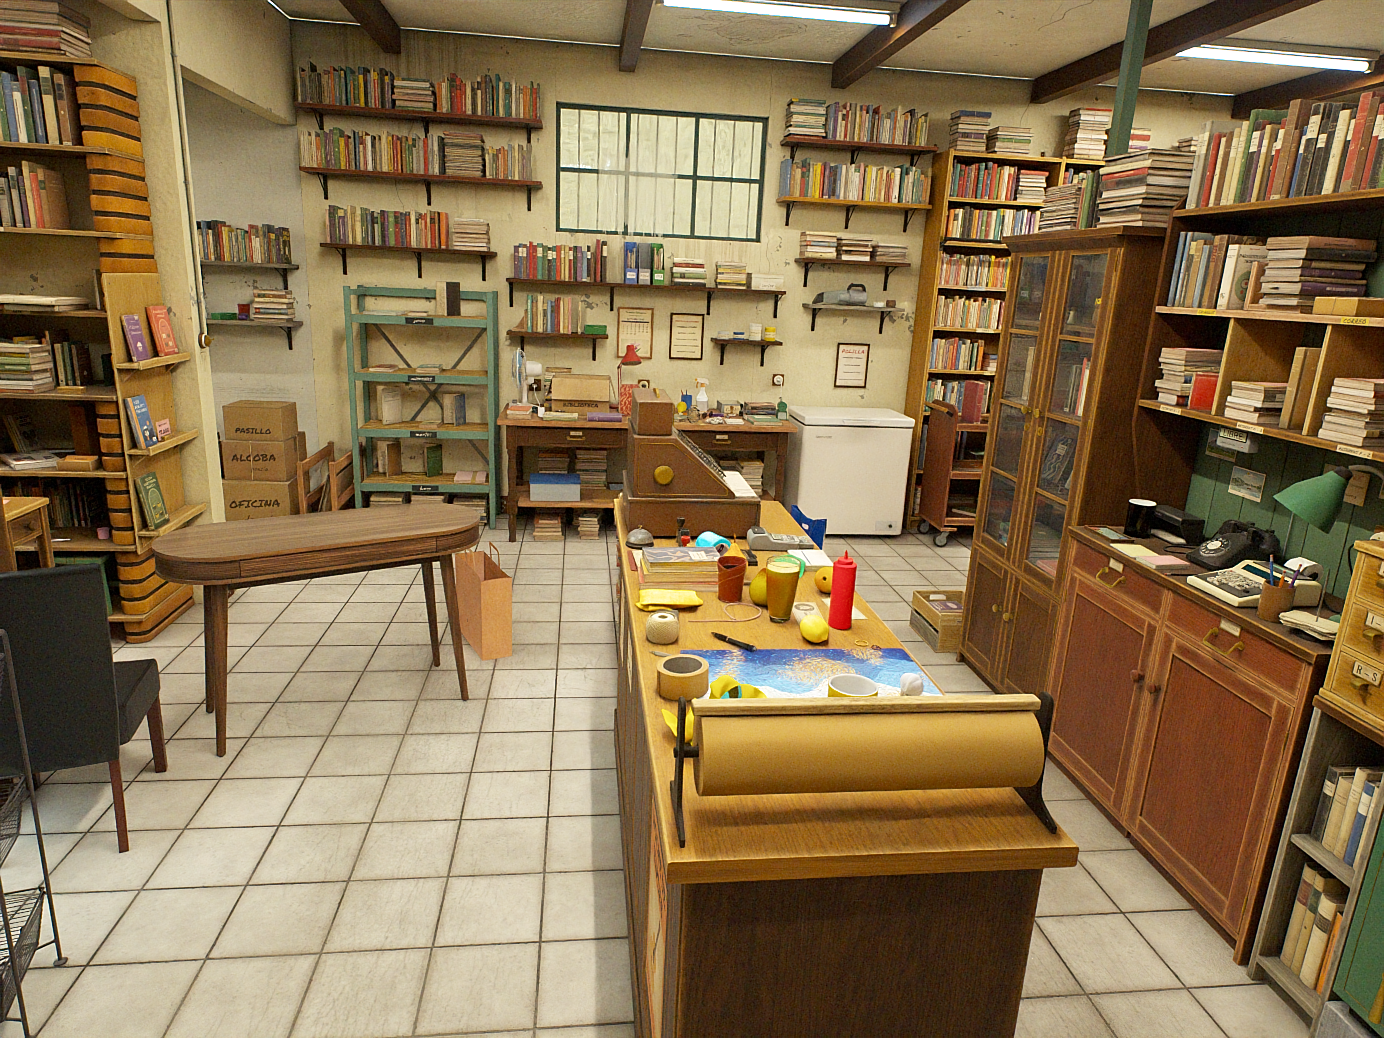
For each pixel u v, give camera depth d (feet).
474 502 19.966
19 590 7.482
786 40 17.834
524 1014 6.955
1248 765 7.764
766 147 19.872
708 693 5.649
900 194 19.746
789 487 20.838
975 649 13.324
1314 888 7.208
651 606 6.989
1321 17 14.950
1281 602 7.558
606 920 8.007
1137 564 9.206
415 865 8.621
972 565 13.457
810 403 21.476
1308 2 12.736
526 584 16.502
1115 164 10.453
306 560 10.222
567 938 7.768
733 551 7.868
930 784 4.282
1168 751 8.808
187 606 14.538
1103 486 10.585
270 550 9.996
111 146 12.066
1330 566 8.510
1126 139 12.065
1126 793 9.426
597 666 13.186
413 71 18.503
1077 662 10.420
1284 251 8.133
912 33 15.145
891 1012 4.543
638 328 20.455
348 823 9.219
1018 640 12.084
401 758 10.479
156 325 13.058
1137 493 10.448
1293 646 7.198
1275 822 7.449
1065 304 11.018
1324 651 7.040
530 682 12.571
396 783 9.969
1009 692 12.265
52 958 7.295
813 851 4.141
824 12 15.067
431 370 19.165
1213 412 8.965
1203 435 10.254
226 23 14.822
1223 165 8.933
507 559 17.880
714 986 4.360
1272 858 7.551
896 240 20.675
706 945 4.288
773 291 19.898
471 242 18.959
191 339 13.711
